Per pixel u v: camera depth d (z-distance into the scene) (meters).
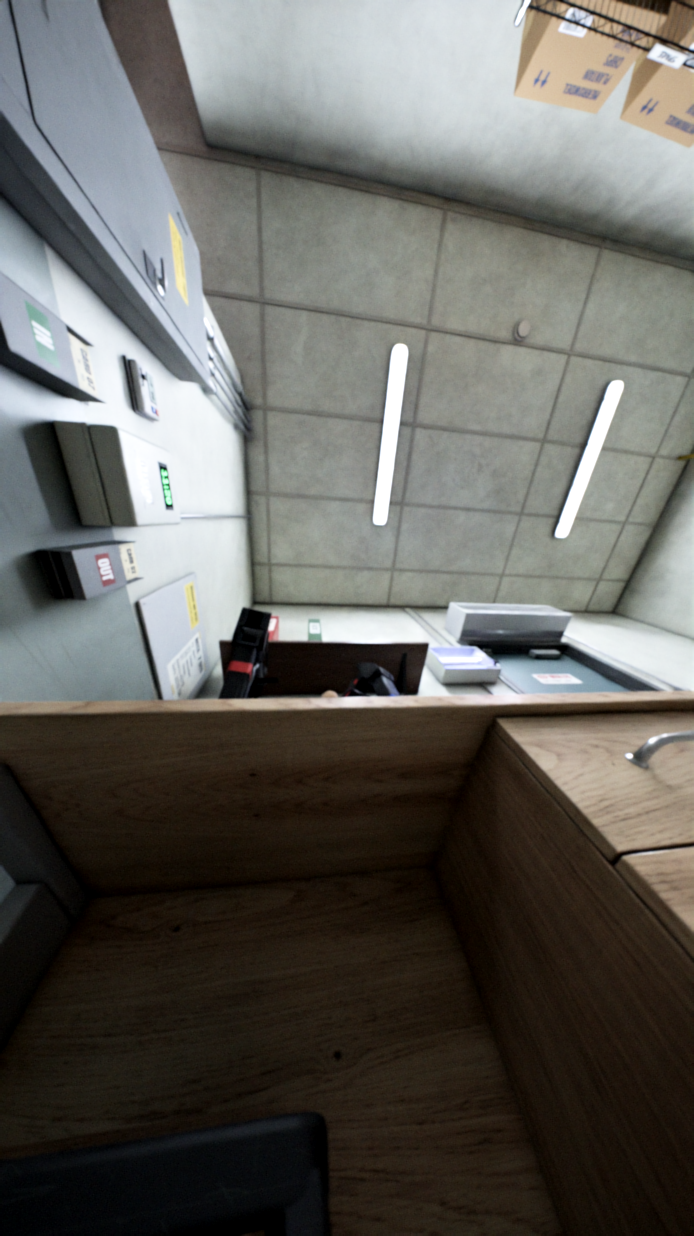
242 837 0.436
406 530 2.400
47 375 0.436
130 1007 0.361
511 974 0.332
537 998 0.294
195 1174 0.139
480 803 0.401
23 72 0.348
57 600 0.517
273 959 0.410
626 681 1.652
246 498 2.124
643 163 1.368
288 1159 0.147
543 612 2.039
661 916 0.196
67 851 0.406
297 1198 0.139
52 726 0.313
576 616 2.799
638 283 1.861
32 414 0.459
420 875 0.523
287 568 2.426
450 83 1.165
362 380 1.933
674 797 0.275
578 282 1.829
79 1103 0.297
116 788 0.363
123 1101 0.300
